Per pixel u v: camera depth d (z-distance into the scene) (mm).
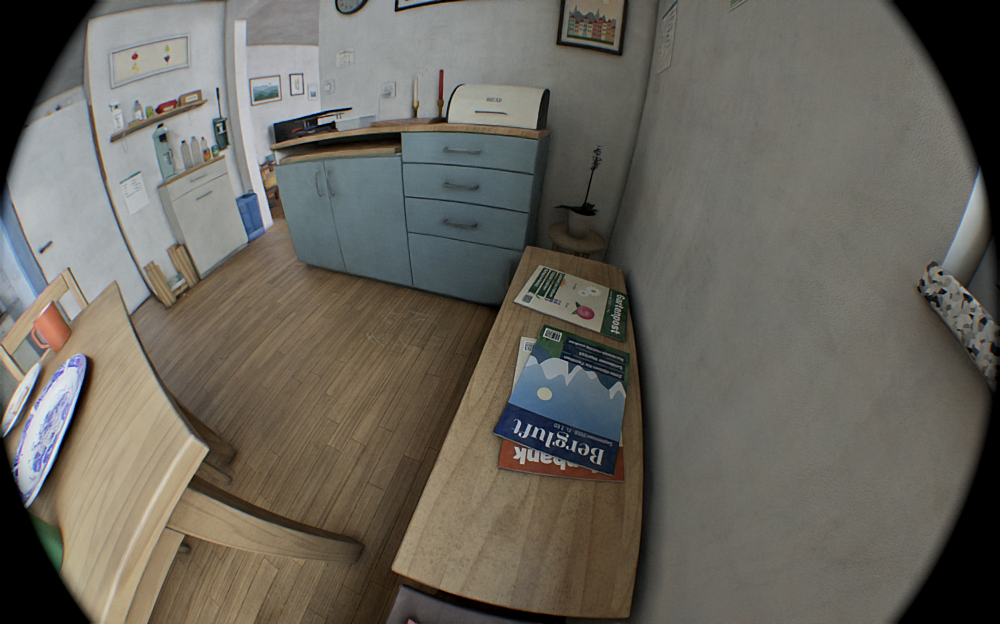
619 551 299
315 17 1592
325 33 889
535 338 645
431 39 916
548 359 583
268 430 775
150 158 746
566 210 1375
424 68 1033
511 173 903
